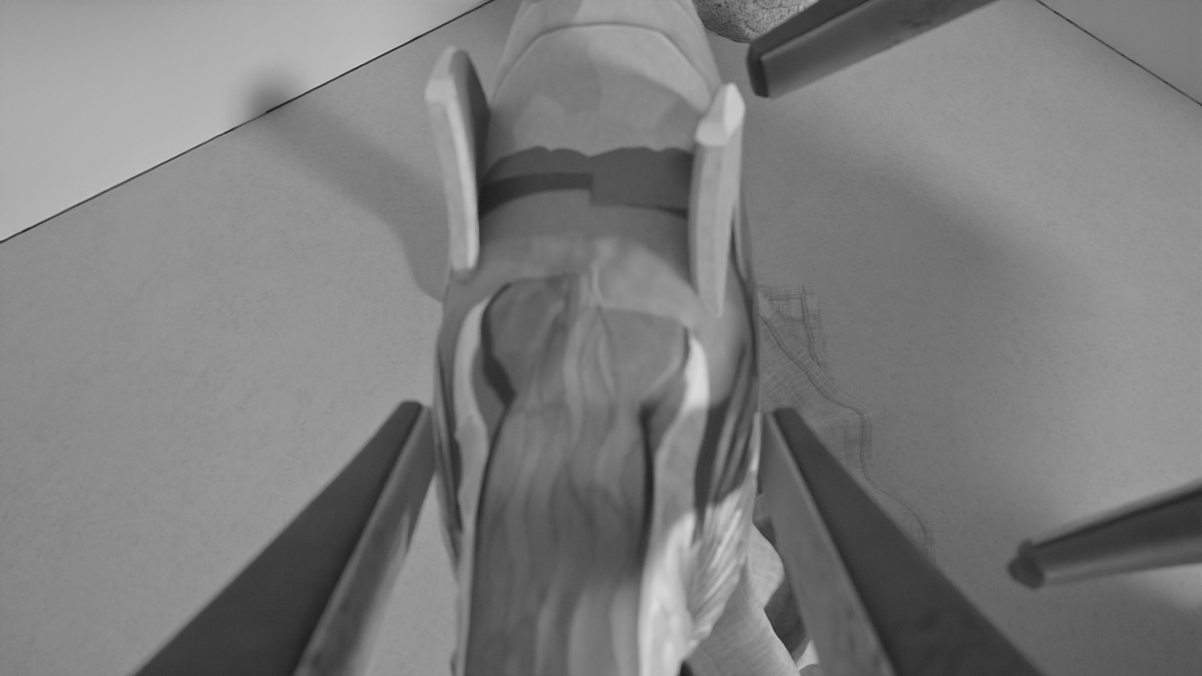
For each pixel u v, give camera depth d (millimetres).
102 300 508
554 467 94
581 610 87
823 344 498
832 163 571
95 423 468
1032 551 89
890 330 506
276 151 568
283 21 543
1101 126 591
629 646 87
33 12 445
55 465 455
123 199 546
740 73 613
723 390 106
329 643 67
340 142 573
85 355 489
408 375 486
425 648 411
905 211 551
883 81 611
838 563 77
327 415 472
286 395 478
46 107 485
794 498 91
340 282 517
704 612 113
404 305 509
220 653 63
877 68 617
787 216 548
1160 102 603
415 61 614
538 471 95
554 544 89
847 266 529
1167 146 583
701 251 102
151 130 539
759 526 414
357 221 540
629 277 105
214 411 472
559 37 121
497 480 96
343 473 90
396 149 571
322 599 71
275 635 66
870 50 132
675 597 97
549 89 120
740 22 554
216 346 493
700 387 104
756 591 353
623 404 99
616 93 118
